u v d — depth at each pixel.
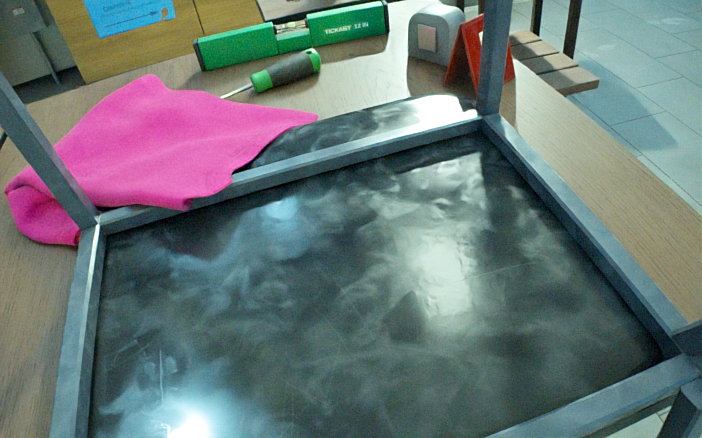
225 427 0.288
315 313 0.341
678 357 0.259
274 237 0.400
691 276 0.351
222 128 0.559
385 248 0.376
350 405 0.289
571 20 1.670
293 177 0.442
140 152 0.530
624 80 1.980
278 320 0.341
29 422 0.335
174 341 0.338
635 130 1.714
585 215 0.347
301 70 0.641
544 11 2.606
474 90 0.580
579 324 0.305
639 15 2.475
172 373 0.319
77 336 0.327
